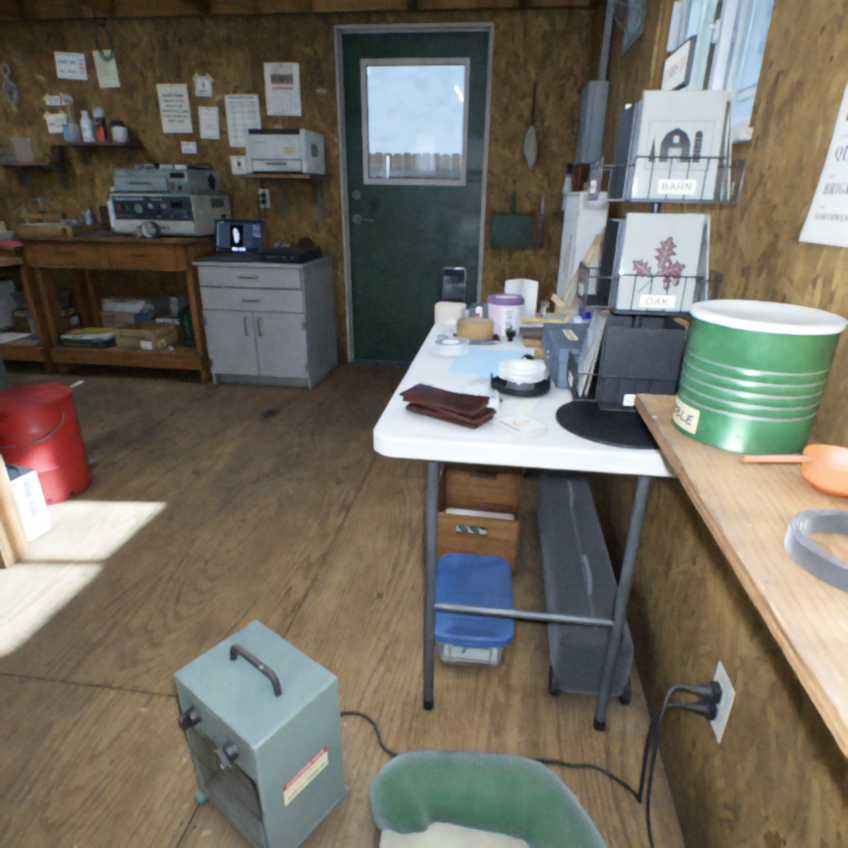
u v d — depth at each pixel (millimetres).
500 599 1508
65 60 3468
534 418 1052
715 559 997
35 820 1074
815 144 753
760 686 808
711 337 640
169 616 1601
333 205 3598
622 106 2118
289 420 2997
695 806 1012
